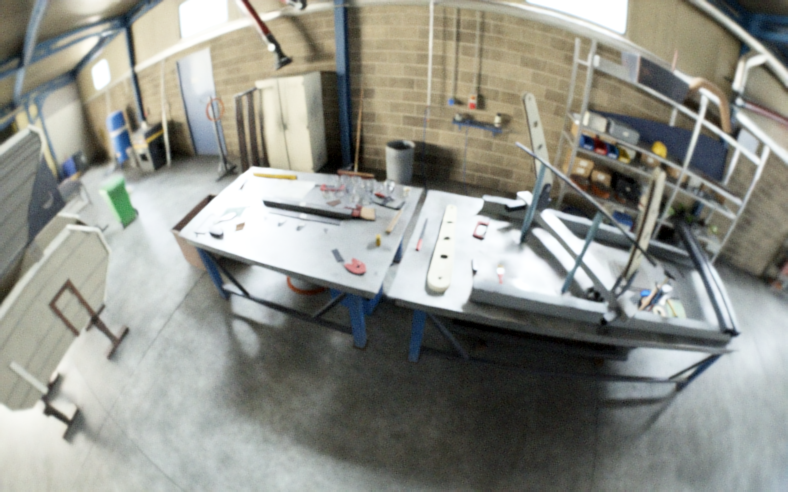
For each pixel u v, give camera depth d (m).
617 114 2.754
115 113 5.212
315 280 2.078
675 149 2.529
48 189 1.211
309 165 4.646
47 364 1.168
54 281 1.366
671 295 1.671
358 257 2.115
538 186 1.878
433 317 1.984
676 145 2.495
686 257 1.890
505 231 2.323
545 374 2.062
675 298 1.644
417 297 1.849
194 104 5.087
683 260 1.926
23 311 0.981
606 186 3.159
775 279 2.092
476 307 1.778
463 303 1.805
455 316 1.867
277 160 4.768
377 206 2.574
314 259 2.101
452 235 2.214
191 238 2.295
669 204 2.617
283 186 2.871
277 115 4.178
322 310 2.355
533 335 2.463
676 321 1.358
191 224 2.452
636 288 1.772
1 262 0.756
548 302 1.630
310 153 4.488
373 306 2.827
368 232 2.316
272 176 3.014
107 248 2.040
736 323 1.063
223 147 5.674
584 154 3.335
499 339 2.408
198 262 3.089
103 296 2.036
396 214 2.486
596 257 2.077
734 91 1.341
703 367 1.412
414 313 1.972
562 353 2.278
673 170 2.624
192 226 2.427
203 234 2.333
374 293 2.040
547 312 1.681
